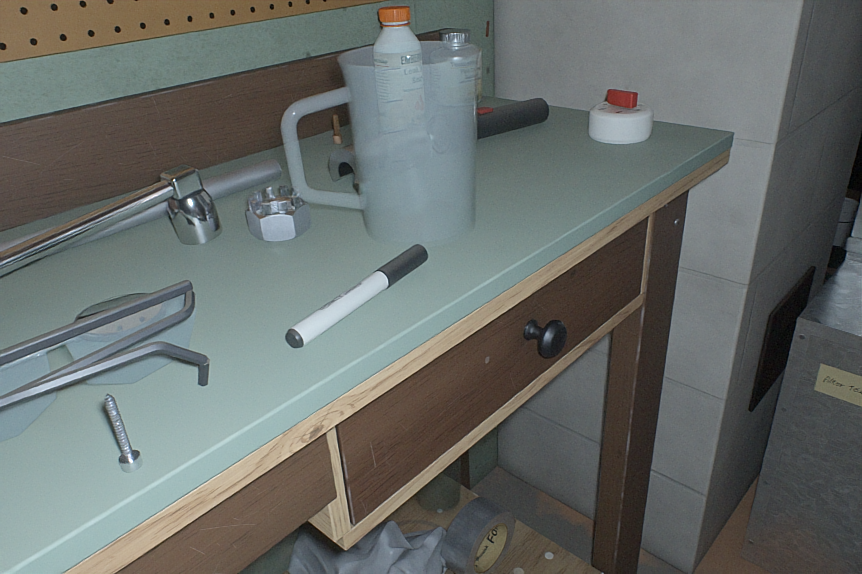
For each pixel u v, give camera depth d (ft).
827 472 3.540
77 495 1.024
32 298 1.608
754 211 2.934
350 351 1.331
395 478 1.689
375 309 1.471
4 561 0.921
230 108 2.428
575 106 3.341
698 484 3.726
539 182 2.116
